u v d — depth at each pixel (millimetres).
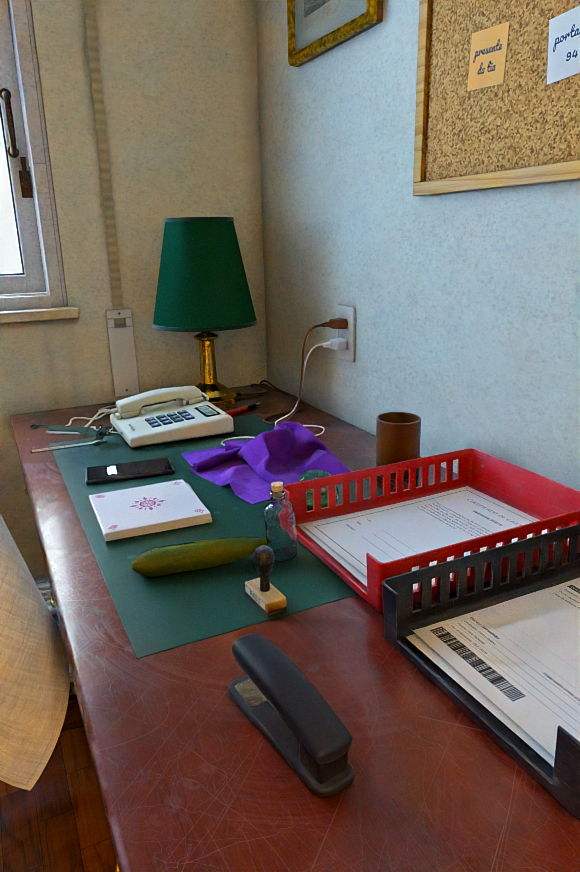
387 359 1289
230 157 1648
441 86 1019
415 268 1163
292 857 426
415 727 535
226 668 614
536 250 909
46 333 1566
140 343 1673
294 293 1621
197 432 1308
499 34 898
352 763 500
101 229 1559
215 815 458
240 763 503
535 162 876
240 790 478
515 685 563
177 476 1114
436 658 605
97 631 677
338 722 482
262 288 1782
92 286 1584
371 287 1302
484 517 904
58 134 1465
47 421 1477
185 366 1744
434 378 1161
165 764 503
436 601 718
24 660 669
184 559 778
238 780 487
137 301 1642
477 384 1061
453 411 1127
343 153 1321
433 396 1172
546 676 574
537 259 910
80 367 1623
